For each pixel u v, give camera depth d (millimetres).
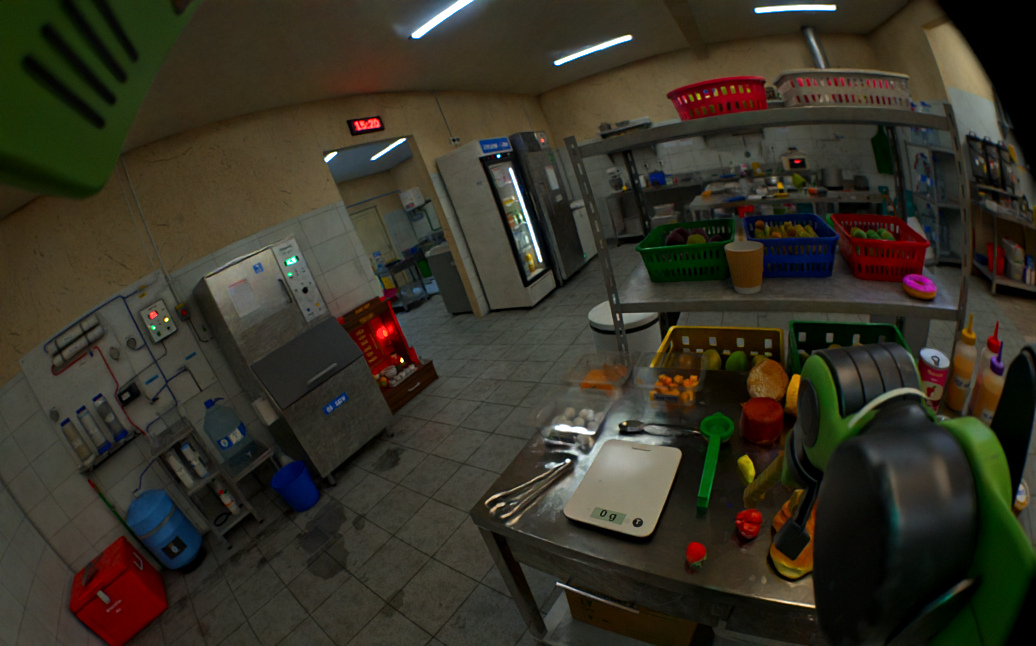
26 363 1488
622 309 938
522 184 3915
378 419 2651
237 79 1816
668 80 3841
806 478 194
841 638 70
